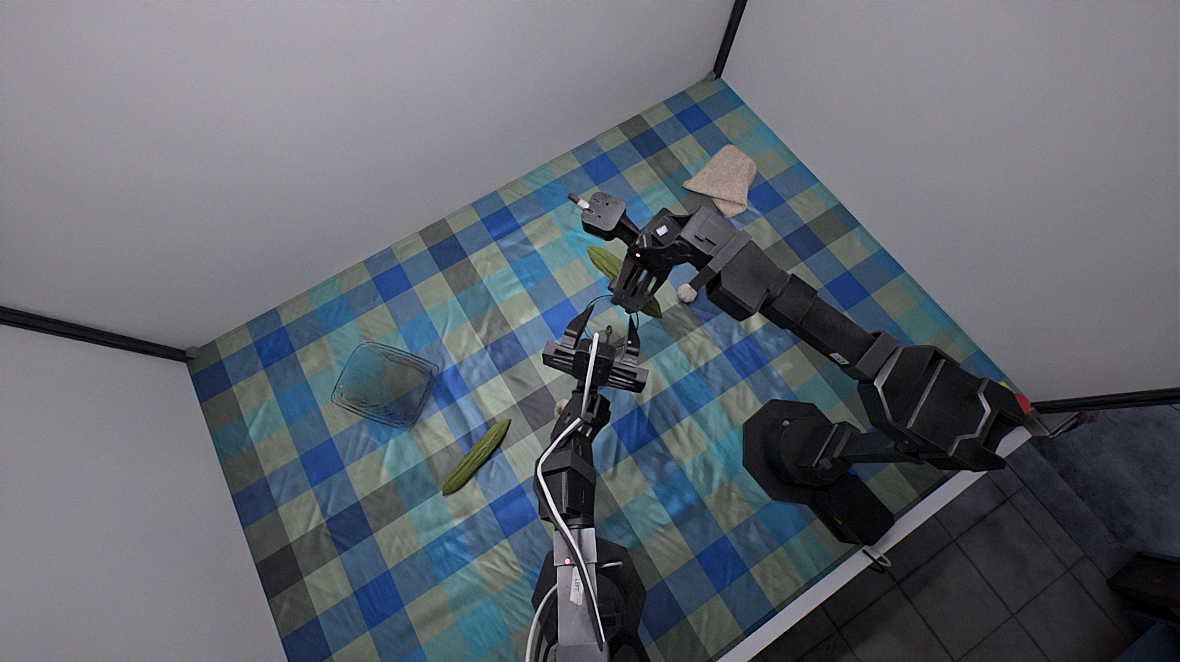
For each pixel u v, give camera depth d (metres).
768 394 0.821
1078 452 1.597
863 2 0.693
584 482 0.452
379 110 0.654
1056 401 0.757
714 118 1.022
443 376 0.844
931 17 0.625
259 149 0.604
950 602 1.460
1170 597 1.308
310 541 0.758
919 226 0.813
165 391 0.780
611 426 0.808
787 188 0.959
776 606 0.714
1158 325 0.588
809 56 0.824
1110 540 1.507
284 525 0.767
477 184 0.921
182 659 0.567
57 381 0.619
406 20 0.568
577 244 0.927
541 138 0.911
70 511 0.545
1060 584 1.469
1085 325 0.663
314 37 0.526
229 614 0.658
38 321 0.623
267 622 0.709
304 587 0.737
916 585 1.477
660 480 0.777
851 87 0.784
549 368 0.845
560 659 0.352
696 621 0.710
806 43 0.815
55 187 0.509
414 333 0.873
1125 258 0.580
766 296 0.388
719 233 0.395
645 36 0.829
